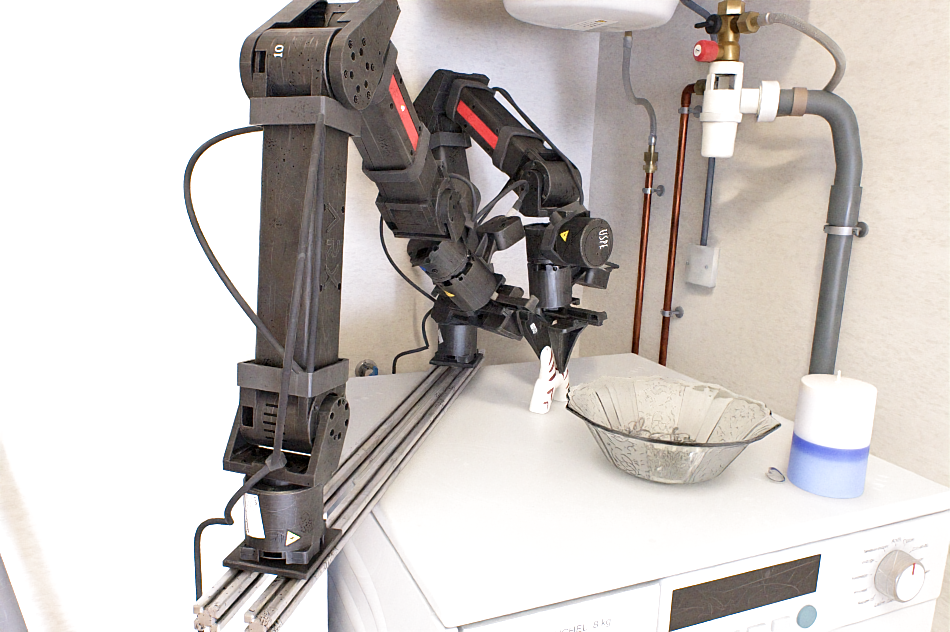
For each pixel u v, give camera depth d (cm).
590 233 90.3
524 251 158.8
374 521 73.3
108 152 67.3
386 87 62.1
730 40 96.5
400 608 66.6
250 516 55.9
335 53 52.1
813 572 72.4
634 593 63.5
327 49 52.3
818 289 107.8
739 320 122.7
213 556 79.0
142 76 67.2
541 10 95.6
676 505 74.0
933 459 93.1
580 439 90.5
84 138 66.4
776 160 113.7
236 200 72.6
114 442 72.6
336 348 58.8
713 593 67.4
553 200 94.4
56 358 69.1
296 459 58.7
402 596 65.8
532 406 99.6
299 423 55.3
